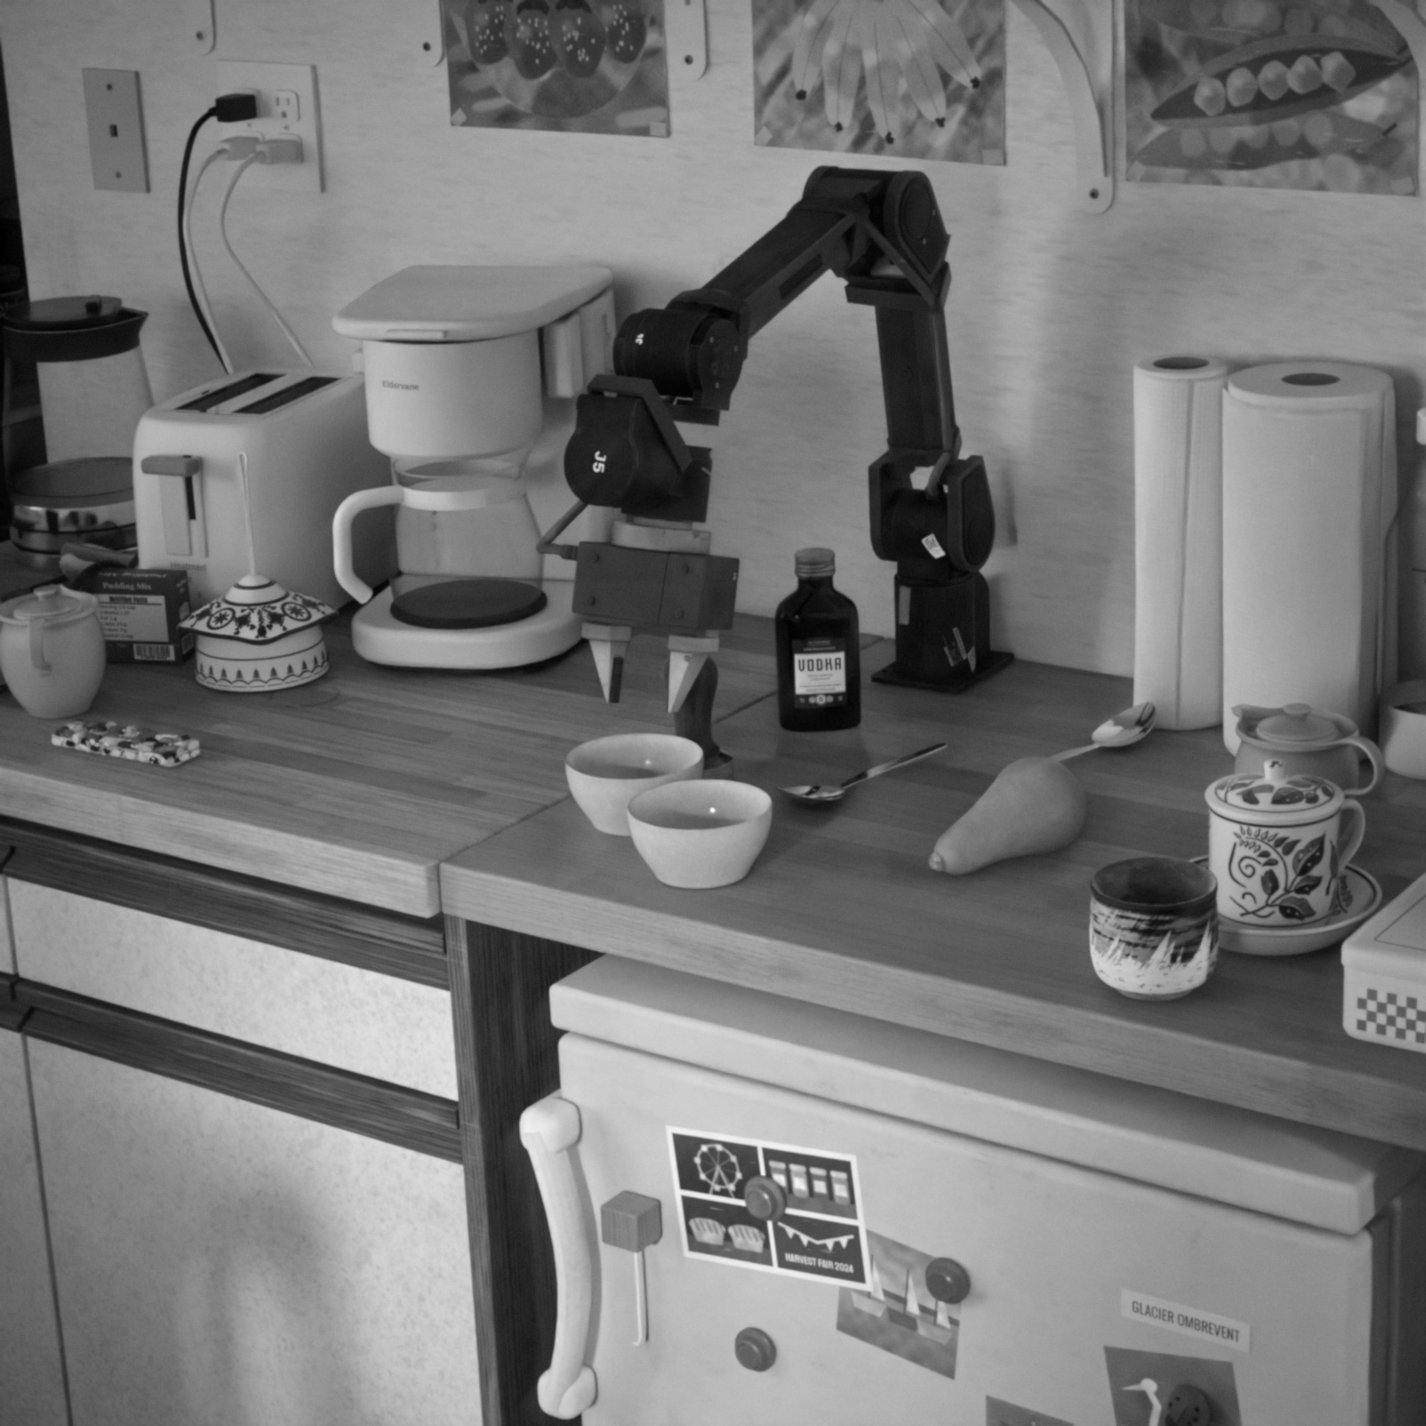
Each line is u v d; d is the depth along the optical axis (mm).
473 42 2802
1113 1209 1999
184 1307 2598
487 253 2864
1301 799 2046
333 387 2854
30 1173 2664
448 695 2628
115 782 2462
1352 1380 1935
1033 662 2647
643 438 2156
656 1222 2219
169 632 2726
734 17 2641
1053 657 2641
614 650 2246
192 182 2927
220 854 2387
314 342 3016
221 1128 2507
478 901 2263
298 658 2660
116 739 2513
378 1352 2476
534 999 2362
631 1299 2266
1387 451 2328
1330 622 2329
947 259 2590
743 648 2713
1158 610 2441
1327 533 2314
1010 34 2498
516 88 2789
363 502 2641
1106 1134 1980
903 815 2326
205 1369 2605
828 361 2685
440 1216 2391
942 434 2518
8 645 2585
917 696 2577
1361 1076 1888
